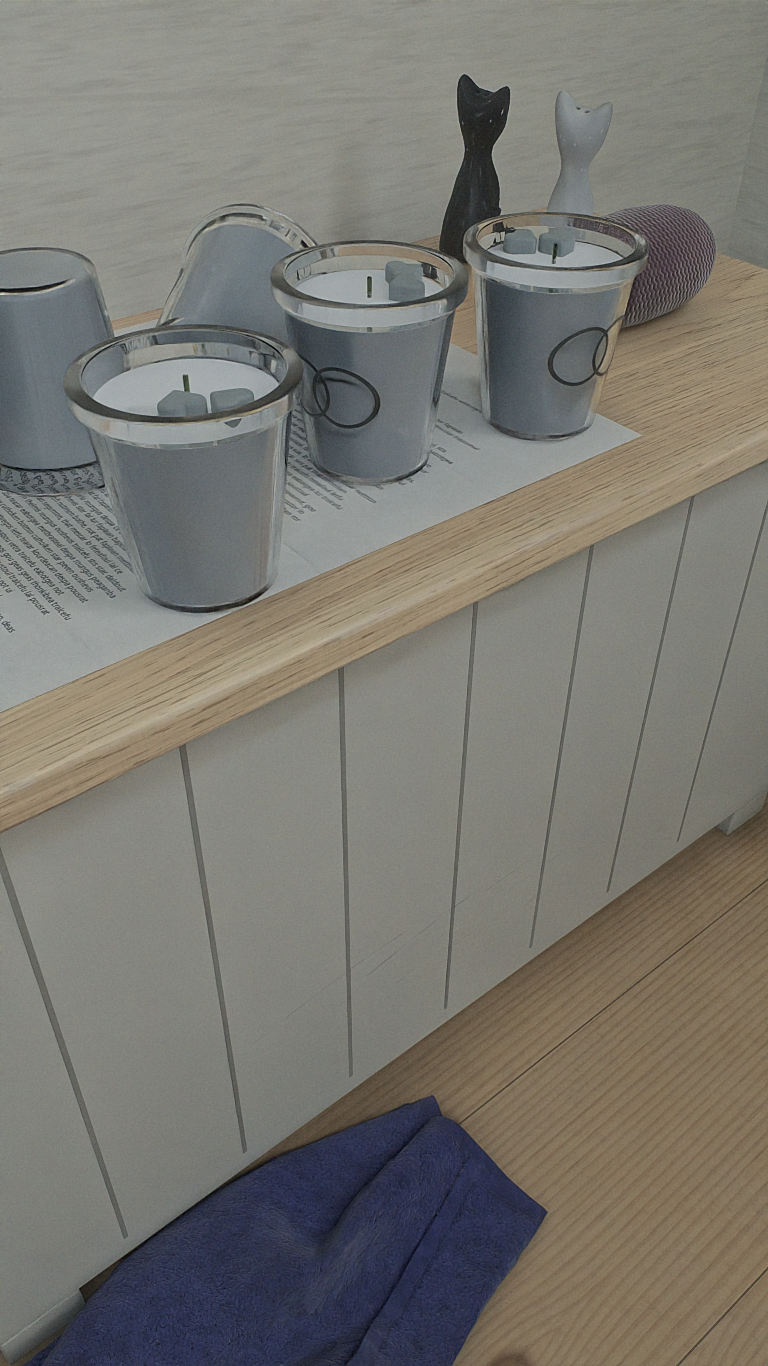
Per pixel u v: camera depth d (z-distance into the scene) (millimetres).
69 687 414
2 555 483
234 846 518
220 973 566
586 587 599
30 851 436
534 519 510
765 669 820
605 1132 750
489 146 736
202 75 705
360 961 654
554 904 795
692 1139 747
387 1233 678
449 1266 674
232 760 485
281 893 564
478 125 721
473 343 667
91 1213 607
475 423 584
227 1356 631
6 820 379
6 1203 550
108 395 419
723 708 808
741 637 763
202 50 697
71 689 413
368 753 549
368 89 787
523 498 525
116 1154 592
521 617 574
